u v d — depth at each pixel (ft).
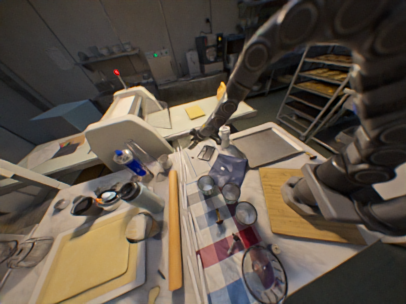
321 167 1.041
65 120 4.897
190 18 6.406
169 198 1.629
